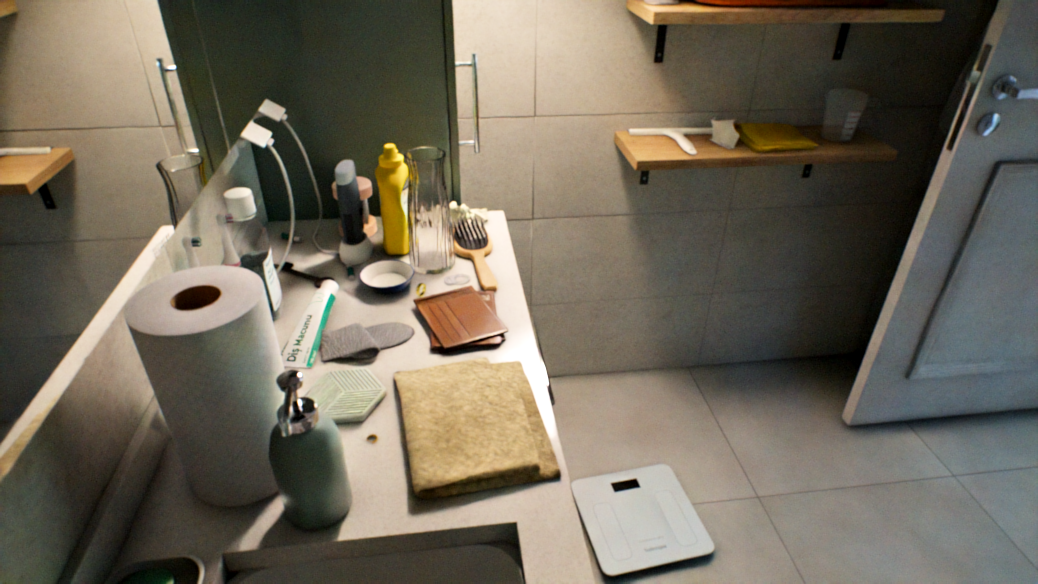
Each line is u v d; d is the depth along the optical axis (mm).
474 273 1120
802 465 1900
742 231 2004
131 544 658
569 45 1629
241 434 654
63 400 595
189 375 600
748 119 1806
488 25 1577
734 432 2009
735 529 1708
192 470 677
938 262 1714
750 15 1435
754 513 1752
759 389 2182
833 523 1729
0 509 505
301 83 1196
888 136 1897
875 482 1850
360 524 683
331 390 842
